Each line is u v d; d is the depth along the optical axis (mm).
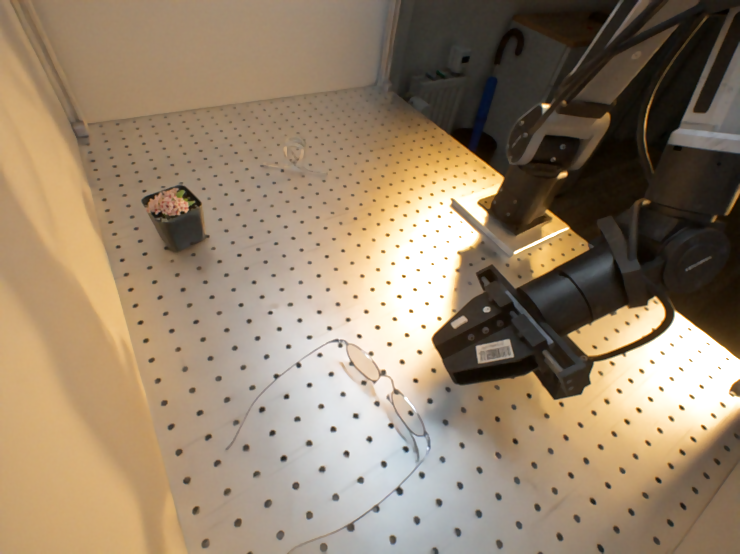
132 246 472
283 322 428
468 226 588
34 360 158
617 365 451
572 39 1273
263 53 705
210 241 495
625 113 2765
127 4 554
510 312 348
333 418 365
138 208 517
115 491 190
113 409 240
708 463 385
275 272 475
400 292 481
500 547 316
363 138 722
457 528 320
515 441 378
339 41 768
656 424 406
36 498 122
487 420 384
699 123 284
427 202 614
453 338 352
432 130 781
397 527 313
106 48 576
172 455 325
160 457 316
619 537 330
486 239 573
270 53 712
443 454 356
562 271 329
